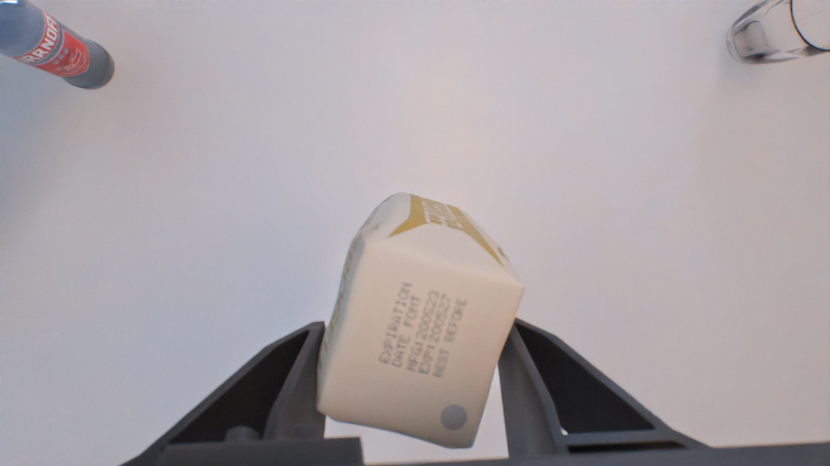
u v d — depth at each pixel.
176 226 0.413
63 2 0.392
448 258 0.091
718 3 0.499
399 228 0.097
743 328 0.518
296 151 0.428
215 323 0.421
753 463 0.051
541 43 0.466
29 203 0.392
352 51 0.434
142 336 0.411
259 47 0.420
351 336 0.092
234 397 0.097
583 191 0.479
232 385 0.096
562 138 0.473
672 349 0.503
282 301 0.431
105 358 0.406
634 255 0.492
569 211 0.477
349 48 0.434
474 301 0.091
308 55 0.428
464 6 0.451
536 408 0.086
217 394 0.094
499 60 0.459
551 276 0.476
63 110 0.394
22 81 0.388
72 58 0.343
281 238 0.429
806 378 0.534
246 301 0.425
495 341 0.094
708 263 0.507
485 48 0.456
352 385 0.093
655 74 0.489
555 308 0.478
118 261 0.406
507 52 0.460
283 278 0.430
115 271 0.405
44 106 0.392
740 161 0.510
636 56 0.484
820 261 0.533
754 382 0.522
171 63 0.408
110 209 0.403
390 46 0.440
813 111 0.524
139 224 0.408
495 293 0.092
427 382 0.093
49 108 0.393
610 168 0.484
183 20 0.408
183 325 0.416
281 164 0.427
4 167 0.388
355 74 0.435
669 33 0.490
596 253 0.484
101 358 0.406
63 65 0.341
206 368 0.421
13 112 0.388
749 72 0.508
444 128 0.452
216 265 0.420
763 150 0.515
